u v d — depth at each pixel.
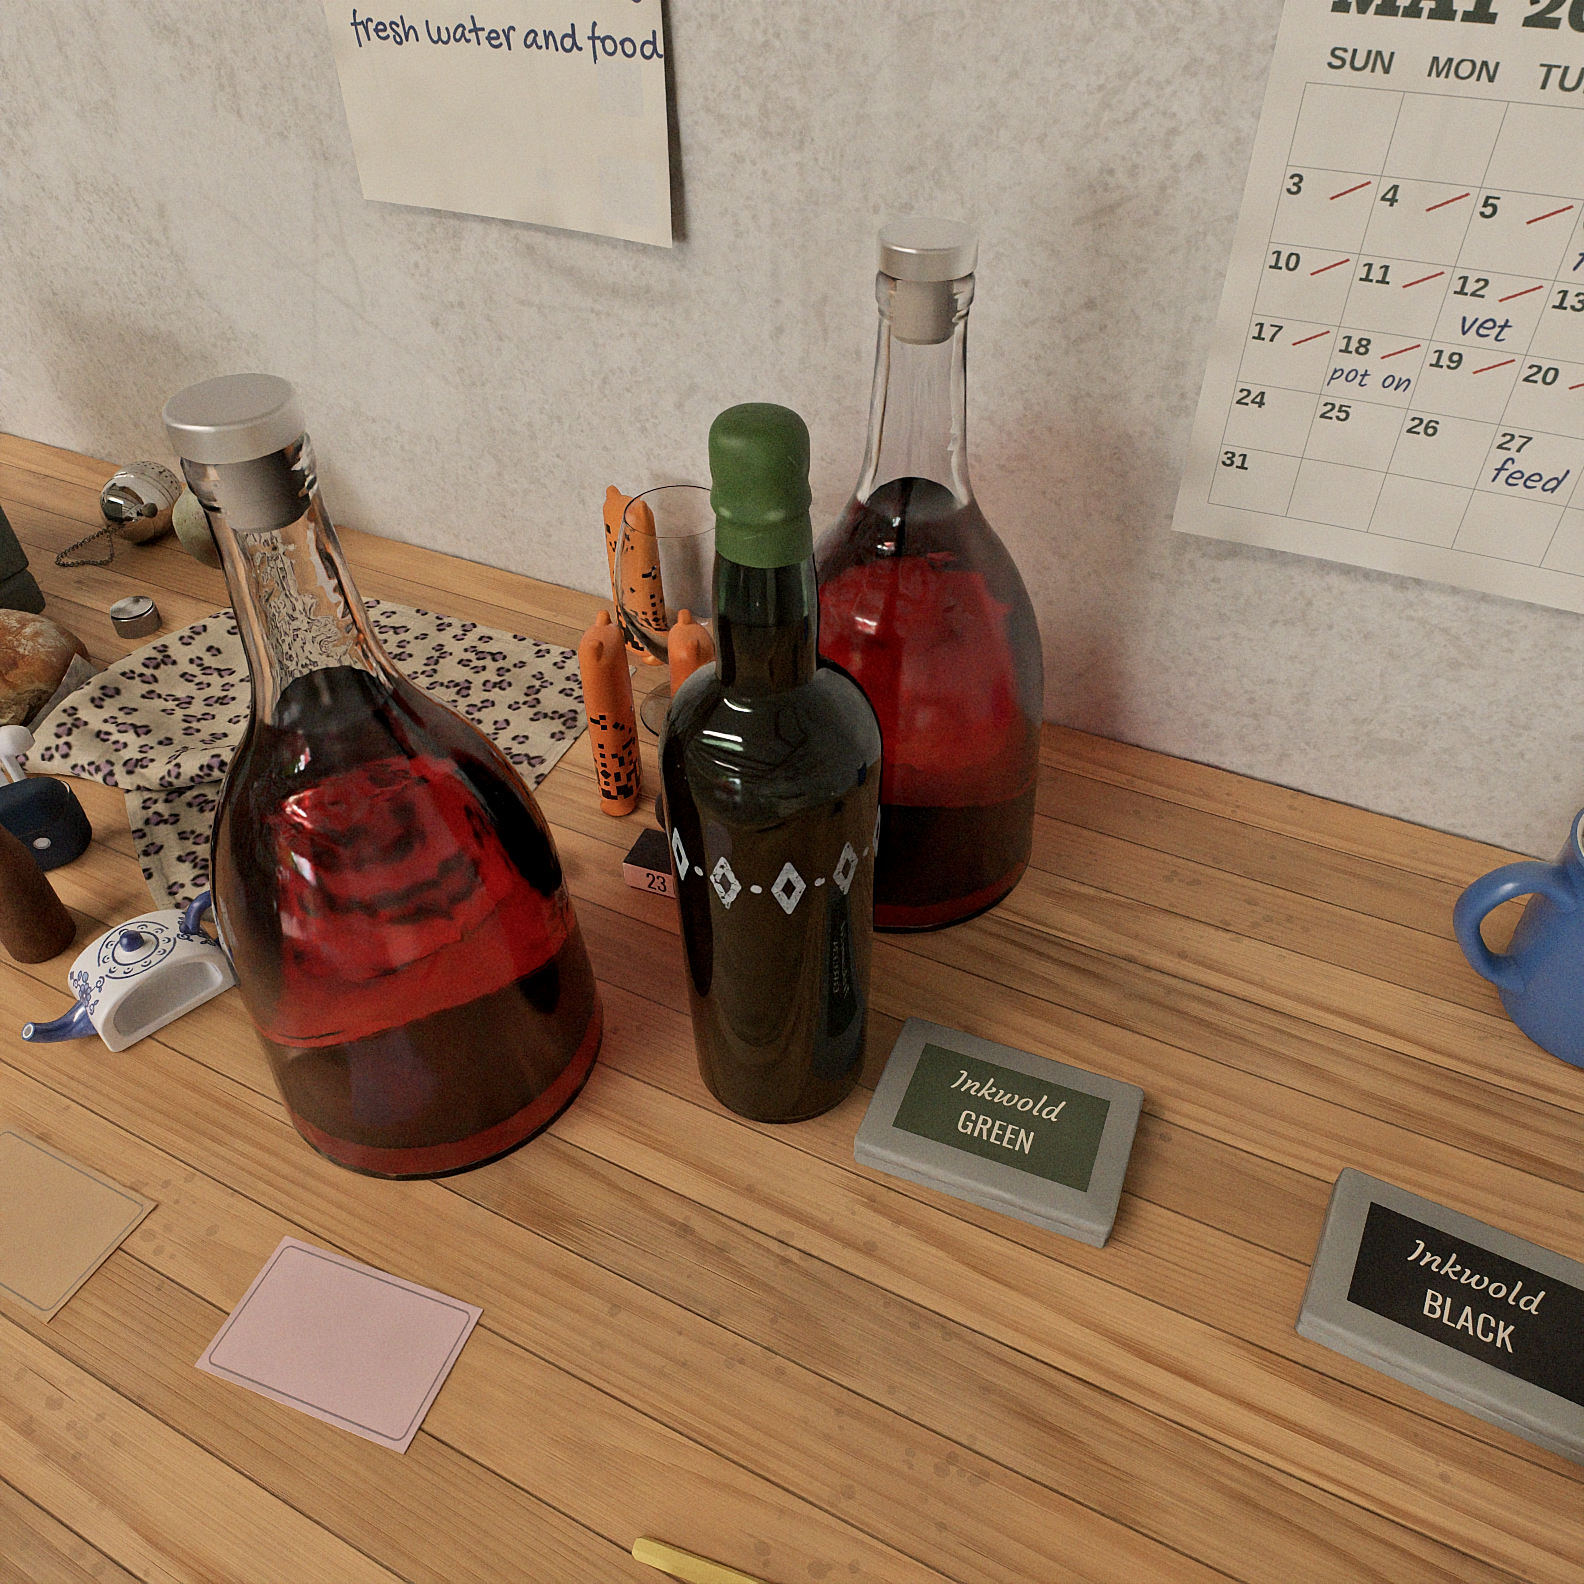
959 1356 0.445
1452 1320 0.433
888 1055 0.544
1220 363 0.539
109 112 0.760
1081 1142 0.490
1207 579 0.619
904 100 0.543
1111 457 0.602
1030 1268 0.469
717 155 0.598
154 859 0.642
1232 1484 0.411
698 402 0.694
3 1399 0.438
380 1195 0.497
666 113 0.587
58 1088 0.538
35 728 0.707
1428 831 0.642
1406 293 0.491
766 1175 0.501
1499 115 0.442
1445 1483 0.409
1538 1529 0.398
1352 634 0.601
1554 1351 0.424
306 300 0.783
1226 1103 0.522
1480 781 0.618
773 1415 0.430
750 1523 0.405
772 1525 0.404
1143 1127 0.514
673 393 0.698
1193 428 0.561
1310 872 0.622
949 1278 0.467
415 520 0.866
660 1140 0.514
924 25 0.520
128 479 0.860
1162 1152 0.505
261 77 0.692
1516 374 0.491
